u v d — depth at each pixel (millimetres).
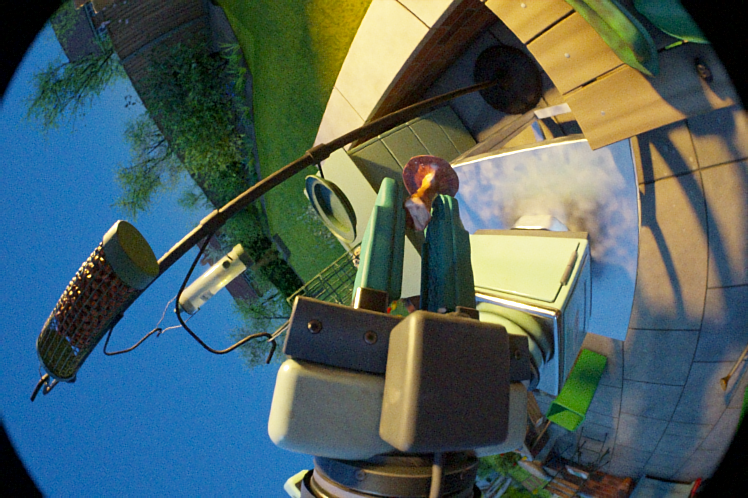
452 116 1116
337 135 1332
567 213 349
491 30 668
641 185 569
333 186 531
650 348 778
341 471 56
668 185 441
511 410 71
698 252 378
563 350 261
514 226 426
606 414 1317
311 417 60
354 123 1145
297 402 61
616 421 1209
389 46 674
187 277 371
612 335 369
